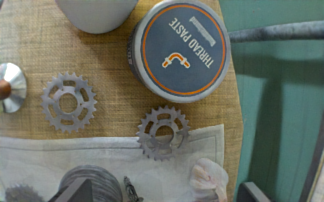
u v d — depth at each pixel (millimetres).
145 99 294
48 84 257
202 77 229
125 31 272
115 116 289
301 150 369
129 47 246
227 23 624
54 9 247
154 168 312
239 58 577
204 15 218
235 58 596
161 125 298
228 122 329
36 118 264
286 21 394
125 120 292
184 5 212
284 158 414
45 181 278
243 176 559
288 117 407
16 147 261
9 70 231
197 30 219
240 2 549
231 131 333
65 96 269
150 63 214
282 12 402
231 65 317
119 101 287
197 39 221
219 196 274
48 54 255
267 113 473
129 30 273
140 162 305
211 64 229
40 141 268
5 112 241
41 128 267
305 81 360
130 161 302
